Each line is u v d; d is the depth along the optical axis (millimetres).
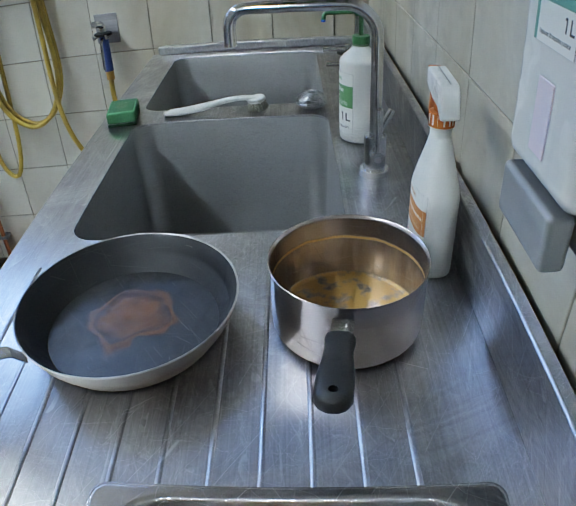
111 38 1797
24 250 868
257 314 718
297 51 1749
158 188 1377
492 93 690
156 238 789
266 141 1315
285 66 1777
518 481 500
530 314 541
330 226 726
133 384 588
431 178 687
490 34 676
